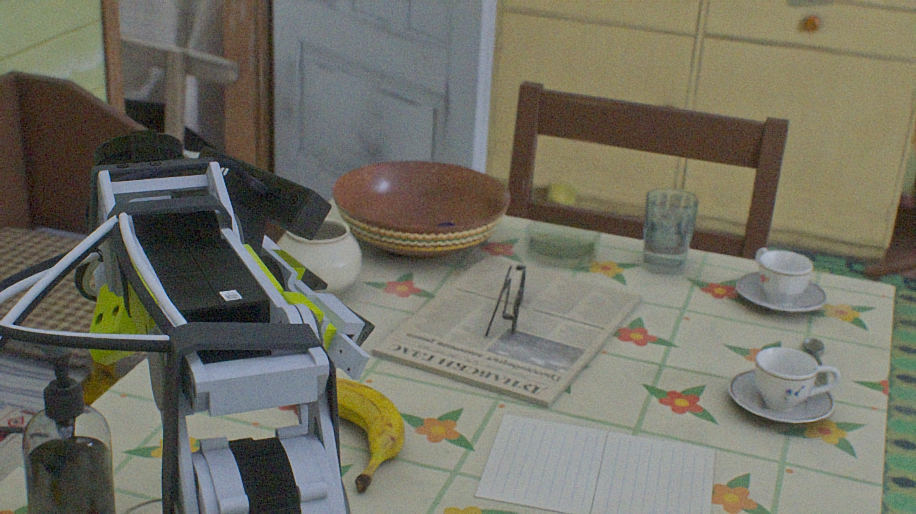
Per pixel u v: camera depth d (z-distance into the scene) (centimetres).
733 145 188.8
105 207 81.1
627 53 353.6
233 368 60.7
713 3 341.0
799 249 361.6
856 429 132.7
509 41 363.3
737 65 345.2
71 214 242.1
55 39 251.7
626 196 369.8
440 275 160.3
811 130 345.6
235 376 59.9
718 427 131.6
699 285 161.7
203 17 367.5
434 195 176.1
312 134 342.3
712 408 134.9
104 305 87.2
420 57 301.3
